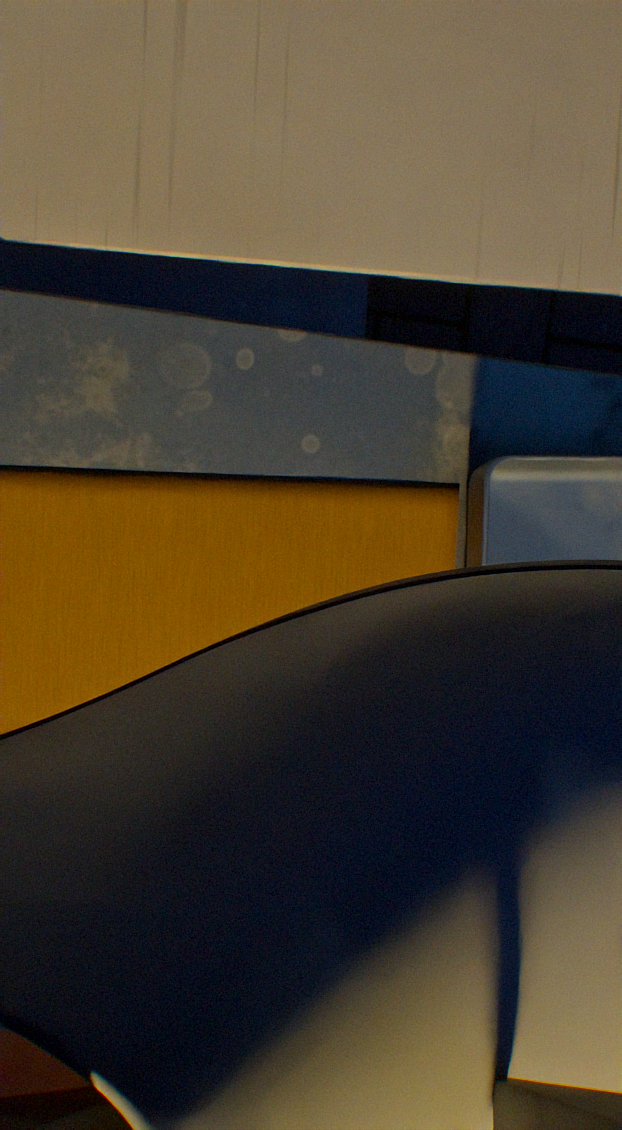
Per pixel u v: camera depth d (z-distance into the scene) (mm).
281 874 130
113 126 497
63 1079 184
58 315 485
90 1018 113
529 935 140
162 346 496
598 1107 110
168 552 505
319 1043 124
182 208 507
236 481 509
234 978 121
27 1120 99
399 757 143
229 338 502
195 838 132
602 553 547
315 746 145
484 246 538
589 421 542
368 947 129
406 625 167
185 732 151
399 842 136
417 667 156
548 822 143
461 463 530
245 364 504
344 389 515
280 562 516
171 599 508
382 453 522
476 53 528
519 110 535
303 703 152
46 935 119
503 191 538
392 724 148
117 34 494
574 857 144
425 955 133
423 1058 132
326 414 514
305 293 1402
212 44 503
